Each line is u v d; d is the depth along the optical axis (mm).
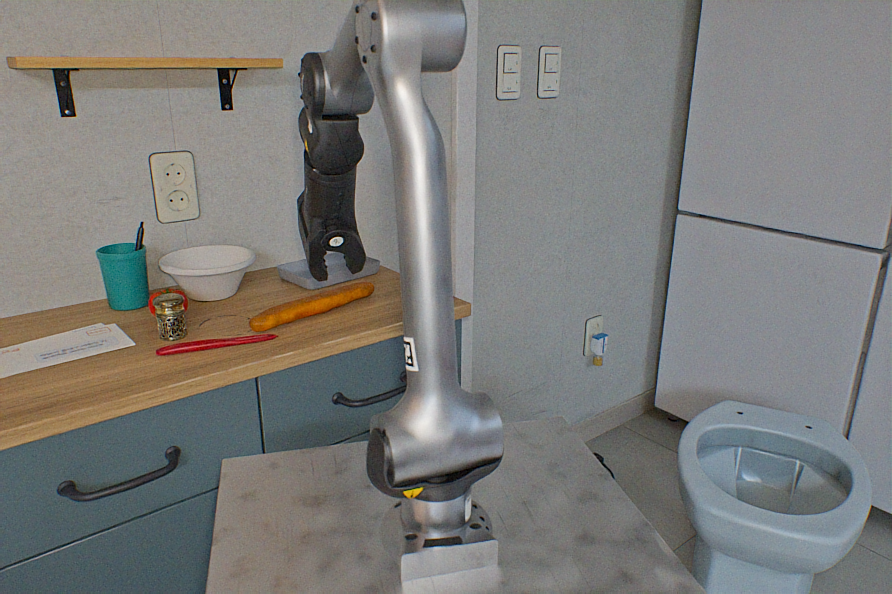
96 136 1106
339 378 1042
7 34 998
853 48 1648
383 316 1099
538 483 716
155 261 1218
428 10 506
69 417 796
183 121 1184
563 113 1771
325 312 1115
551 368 2026
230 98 1221
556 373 2048
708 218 2075
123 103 1118
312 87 702
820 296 1831
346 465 746
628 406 2334
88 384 864
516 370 1927
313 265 915
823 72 1712
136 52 1110
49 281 1119
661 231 2199
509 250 1780
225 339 977
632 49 1875
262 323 1020
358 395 1074
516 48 1600
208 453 936
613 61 1839
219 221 1272
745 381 2060
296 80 1293
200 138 1210
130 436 860
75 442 819
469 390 1794
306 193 849
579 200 1903
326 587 573
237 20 1196
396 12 494
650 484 2006
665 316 2245
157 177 1172
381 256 1527
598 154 1902
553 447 783
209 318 1086
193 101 1186
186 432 907
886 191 1655
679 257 2156
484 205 1682
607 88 1853
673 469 2080
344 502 683
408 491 573
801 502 1476
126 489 828
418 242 547
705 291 2106
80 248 1135
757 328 1994
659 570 594
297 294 1200
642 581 582
